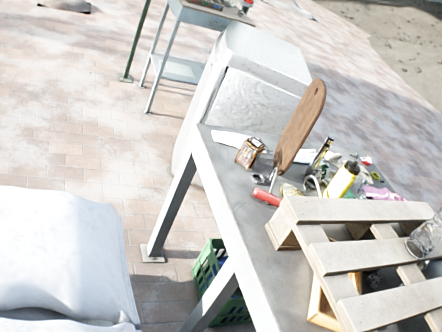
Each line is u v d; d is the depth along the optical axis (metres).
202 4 2.639
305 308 1.000
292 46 2.623
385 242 1.137
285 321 0.941
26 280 0.967
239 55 2.027
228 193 1.271
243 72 2.082
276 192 1.379
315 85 1.334
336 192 1.413
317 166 1.517
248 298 1.064
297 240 1.141
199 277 1.921
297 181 1.491
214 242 1.888
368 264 1.019
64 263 1.052
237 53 2.030
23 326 0.855
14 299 0.951
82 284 1.056
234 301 1.630
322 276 0.945
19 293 0.954
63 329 0.898
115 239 1.345
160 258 1.992
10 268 0.957
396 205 1.356
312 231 1.076
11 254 0.986
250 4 3.148
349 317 0.836
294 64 2.286
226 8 2.867
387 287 1.191
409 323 1.087
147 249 1.986
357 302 0.884
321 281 0.943
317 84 1.318
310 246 1.000
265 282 1.025
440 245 1.259
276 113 2.197
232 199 1.254
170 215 1.789
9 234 1.034
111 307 1.121
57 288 1.014
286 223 1.111
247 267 1.089
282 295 1.009
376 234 1.207
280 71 2.070
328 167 1.591
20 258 0.992
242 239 1.131
